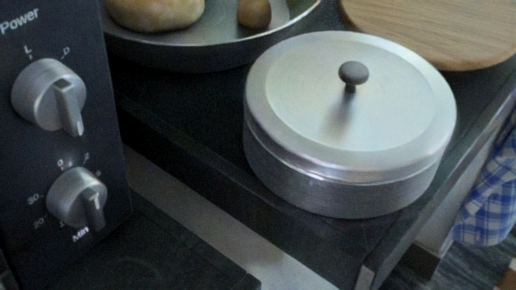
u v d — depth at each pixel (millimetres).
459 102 663
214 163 583
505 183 1190
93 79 393
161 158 639
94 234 483
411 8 713
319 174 501
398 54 600
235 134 613
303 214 543
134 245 512
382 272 527
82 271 492
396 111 540
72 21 353
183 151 600
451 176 591
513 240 1544
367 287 524
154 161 654
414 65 588
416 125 528
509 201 1213
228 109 639
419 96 556
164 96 649
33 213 409
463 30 684
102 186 421
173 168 634
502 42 671
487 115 650
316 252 546
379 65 587
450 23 694
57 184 408
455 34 678
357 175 494
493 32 684
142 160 701
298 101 544
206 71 673
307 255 559
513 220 1272
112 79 666
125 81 664
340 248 519
